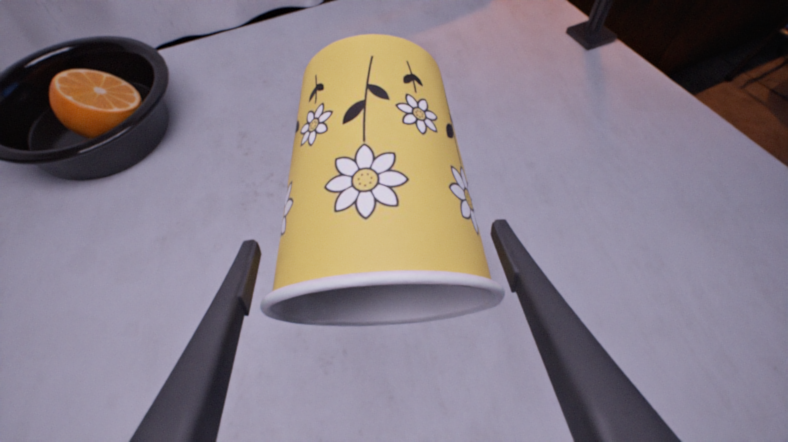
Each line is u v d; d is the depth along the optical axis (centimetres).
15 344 45.5
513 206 54.2
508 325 45.7
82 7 65.1
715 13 161.7
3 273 50.2
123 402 42.1
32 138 59.5
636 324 45.5
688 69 186.2
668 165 57.4
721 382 42.2
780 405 40.9
